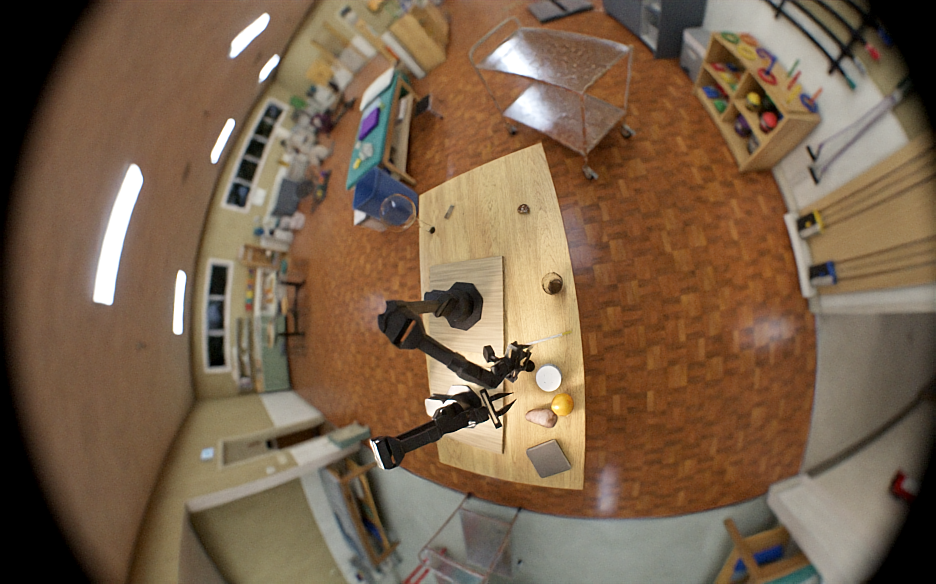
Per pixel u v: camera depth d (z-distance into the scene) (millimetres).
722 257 868
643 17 746
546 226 775
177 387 1381
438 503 1784
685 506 719
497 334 821
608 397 1199
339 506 1712
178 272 1681
